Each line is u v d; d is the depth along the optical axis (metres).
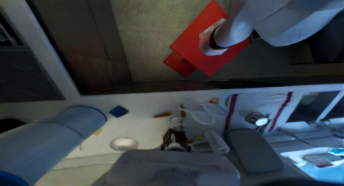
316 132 0.928
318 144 0.795
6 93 0.445
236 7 0.216
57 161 0.327
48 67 0.423
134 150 0.181
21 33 0.361
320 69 1.656
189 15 1.083
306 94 0.886
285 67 1.552
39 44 0.383
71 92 0.486
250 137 0.681
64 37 0.462
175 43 0.489
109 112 0.554
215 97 0.611
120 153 0.737
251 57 1.403
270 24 0.209
